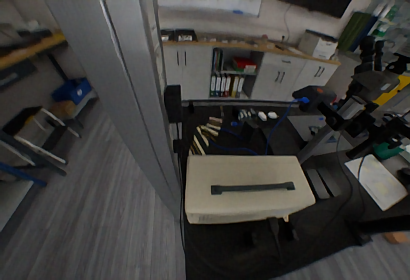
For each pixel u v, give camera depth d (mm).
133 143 249
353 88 393
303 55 1469
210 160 282
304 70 1643
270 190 247
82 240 806
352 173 472
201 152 486
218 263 288
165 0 1232
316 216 363
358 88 380
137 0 101
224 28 1490
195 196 233
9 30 965
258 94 1895
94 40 117
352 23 1434
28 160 1003
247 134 516
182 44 1280
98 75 144
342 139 602
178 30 1416
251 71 1646
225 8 1355
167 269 772
